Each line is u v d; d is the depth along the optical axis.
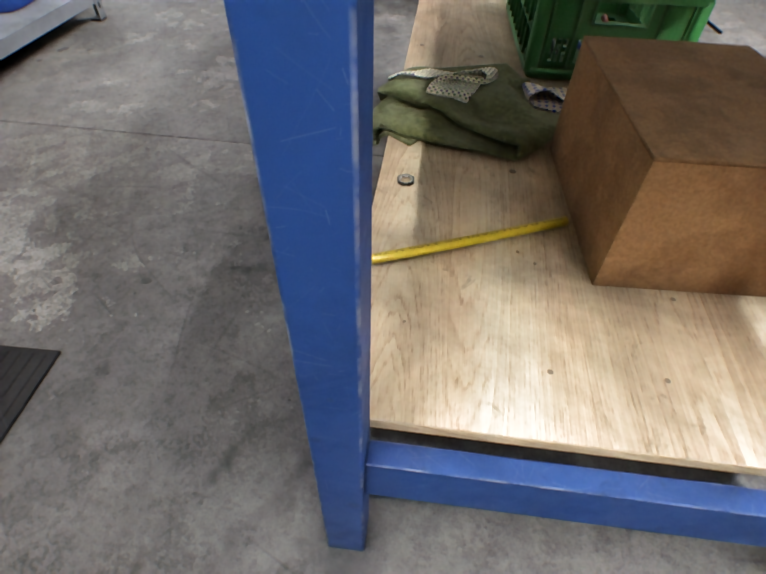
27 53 1.536
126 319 0.814
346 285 0.244
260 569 0.566
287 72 0.169
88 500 0.613
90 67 1.480
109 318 0.814
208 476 0.638
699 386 0.471
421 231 0.618
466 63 0.988
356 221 0.214
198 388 0.728
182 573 0.561
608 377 0.475
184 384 0.732
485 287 0.554
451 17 1.176
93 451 0.657
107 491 0.621
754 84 0.556
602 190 0.551
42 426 0.679
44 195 1.039
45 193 1.043
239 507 0.613
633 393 0.463
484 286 0.555
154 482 0.631
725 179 0.451
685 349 0.502
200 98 1.365
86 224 0.978
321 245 0.226
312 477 0.642
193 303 0.843
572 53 0.909
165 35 1.675
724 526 0.428
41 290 0.853
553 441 0.427
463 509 0.620
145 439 0.671
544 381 0.469
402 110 0.797
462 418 0.439
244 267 0.908
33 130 1.219
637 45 0.628
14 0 1.500
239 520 0.602
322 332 0.275
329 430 0.362
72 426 0.680
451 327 0.512
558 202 0.671
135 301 0.842
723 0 2.163
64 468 0.639
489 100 0.813
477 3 1.256
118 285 0.867
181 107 1.326
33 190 1.049
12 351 0.756
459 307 0.532
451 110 0.781
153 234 0.964
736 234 0.496
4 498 0.611
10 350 0.757
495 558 0.582
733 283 0.545
